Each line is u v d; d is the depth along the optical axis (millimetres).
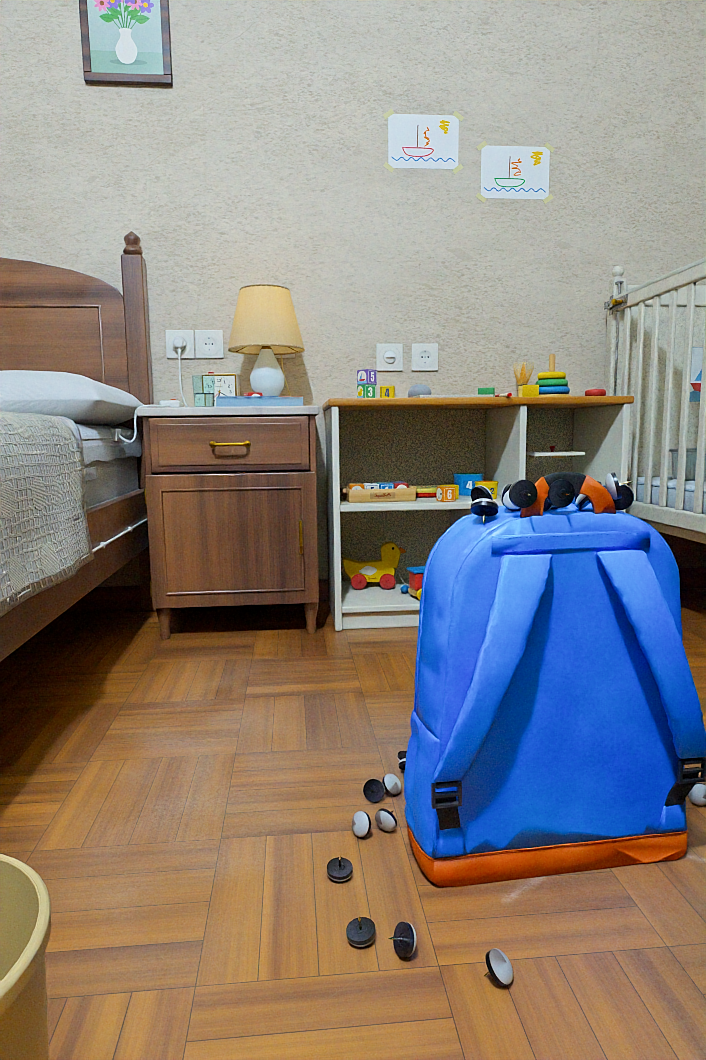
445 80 1954
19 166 1885
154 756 1114
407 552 2124
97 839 886
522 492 734
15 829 912
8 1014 362
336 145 1953
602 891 774
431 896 769
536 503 742
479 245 2030
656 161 2042
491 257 2038
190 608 2067
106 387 1665
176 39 1875
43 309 1898
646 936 704
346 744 1148
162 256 1953
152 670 1524
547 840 796
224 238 1961
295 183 1957
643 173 2044
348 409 1963
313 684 1426
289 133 1936
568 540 749
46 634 1814
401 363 2051
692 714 761
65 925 731
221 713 1283
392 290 2026
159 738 1180
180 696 1370
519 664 762
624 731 794
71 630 1848
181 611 2033
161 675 1491
